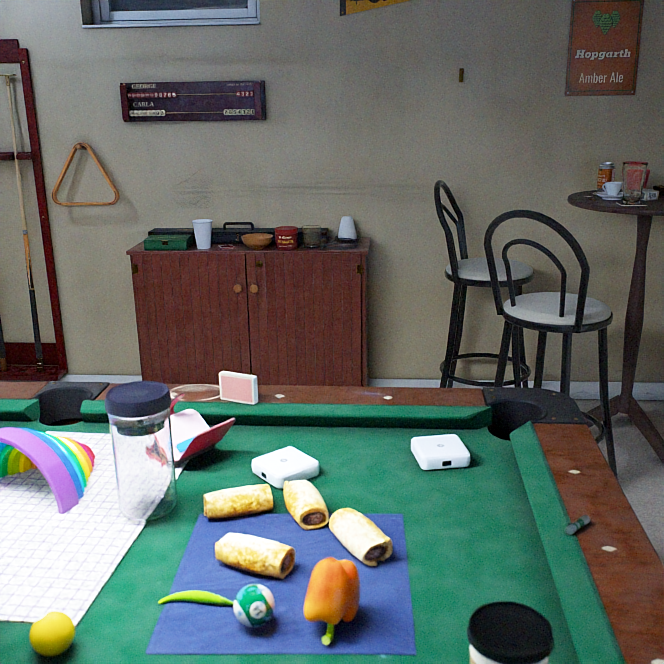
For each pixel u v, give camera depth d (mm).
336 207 3668
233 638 1072
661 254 3619
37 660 1038
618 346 3766
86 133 3653
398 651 1042
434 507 1397
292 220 3703
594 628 1018
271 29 3453
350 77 3489
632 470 3137
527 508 1389
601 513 1287
